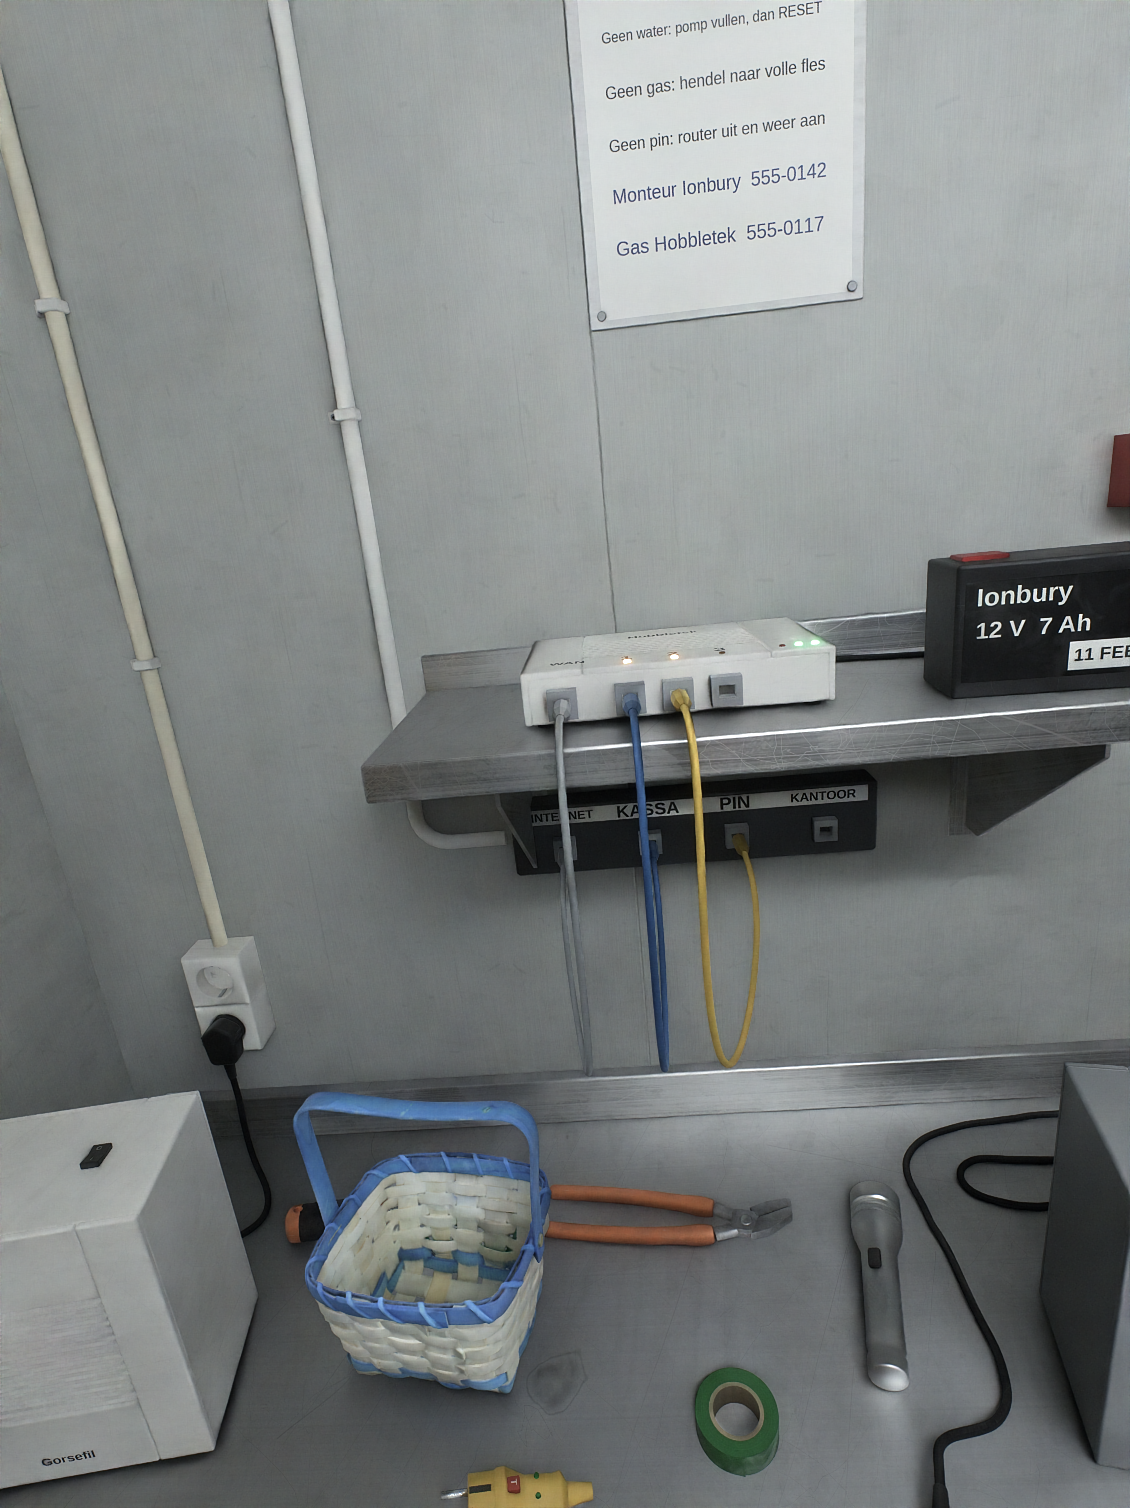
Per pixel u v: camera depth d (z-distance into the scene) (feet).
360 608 2.492
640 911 2.783
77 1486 1.987
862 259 2.139
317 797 2.696
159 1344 1.900
